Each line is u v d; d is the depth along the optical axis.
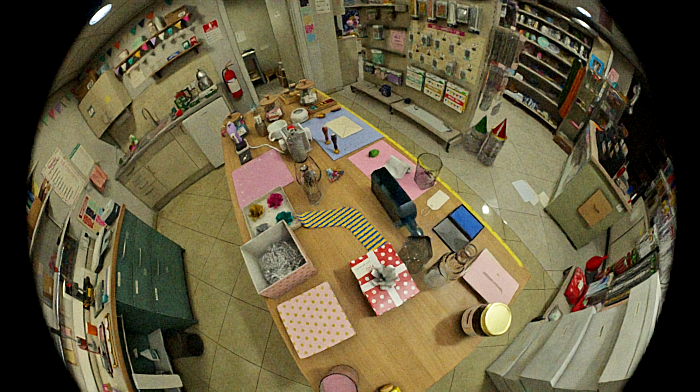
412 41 1.523
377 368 0.367
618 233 0.791
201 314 1.237
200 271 1.456
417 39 1.546
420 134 2.154
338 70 2.668
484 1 0.685
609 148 0.552
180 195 2.045
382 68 2.222
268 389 0.933
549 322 0.722
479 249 0.497
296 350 0.376
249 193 0.685
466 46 1.175
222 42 1.448
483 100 1.391
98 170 0.810
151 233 1.127
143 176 1.495
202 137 1.760
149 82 1.147
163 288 0.994
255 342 1.133
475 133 1.715
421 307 0.437
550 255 1.203
